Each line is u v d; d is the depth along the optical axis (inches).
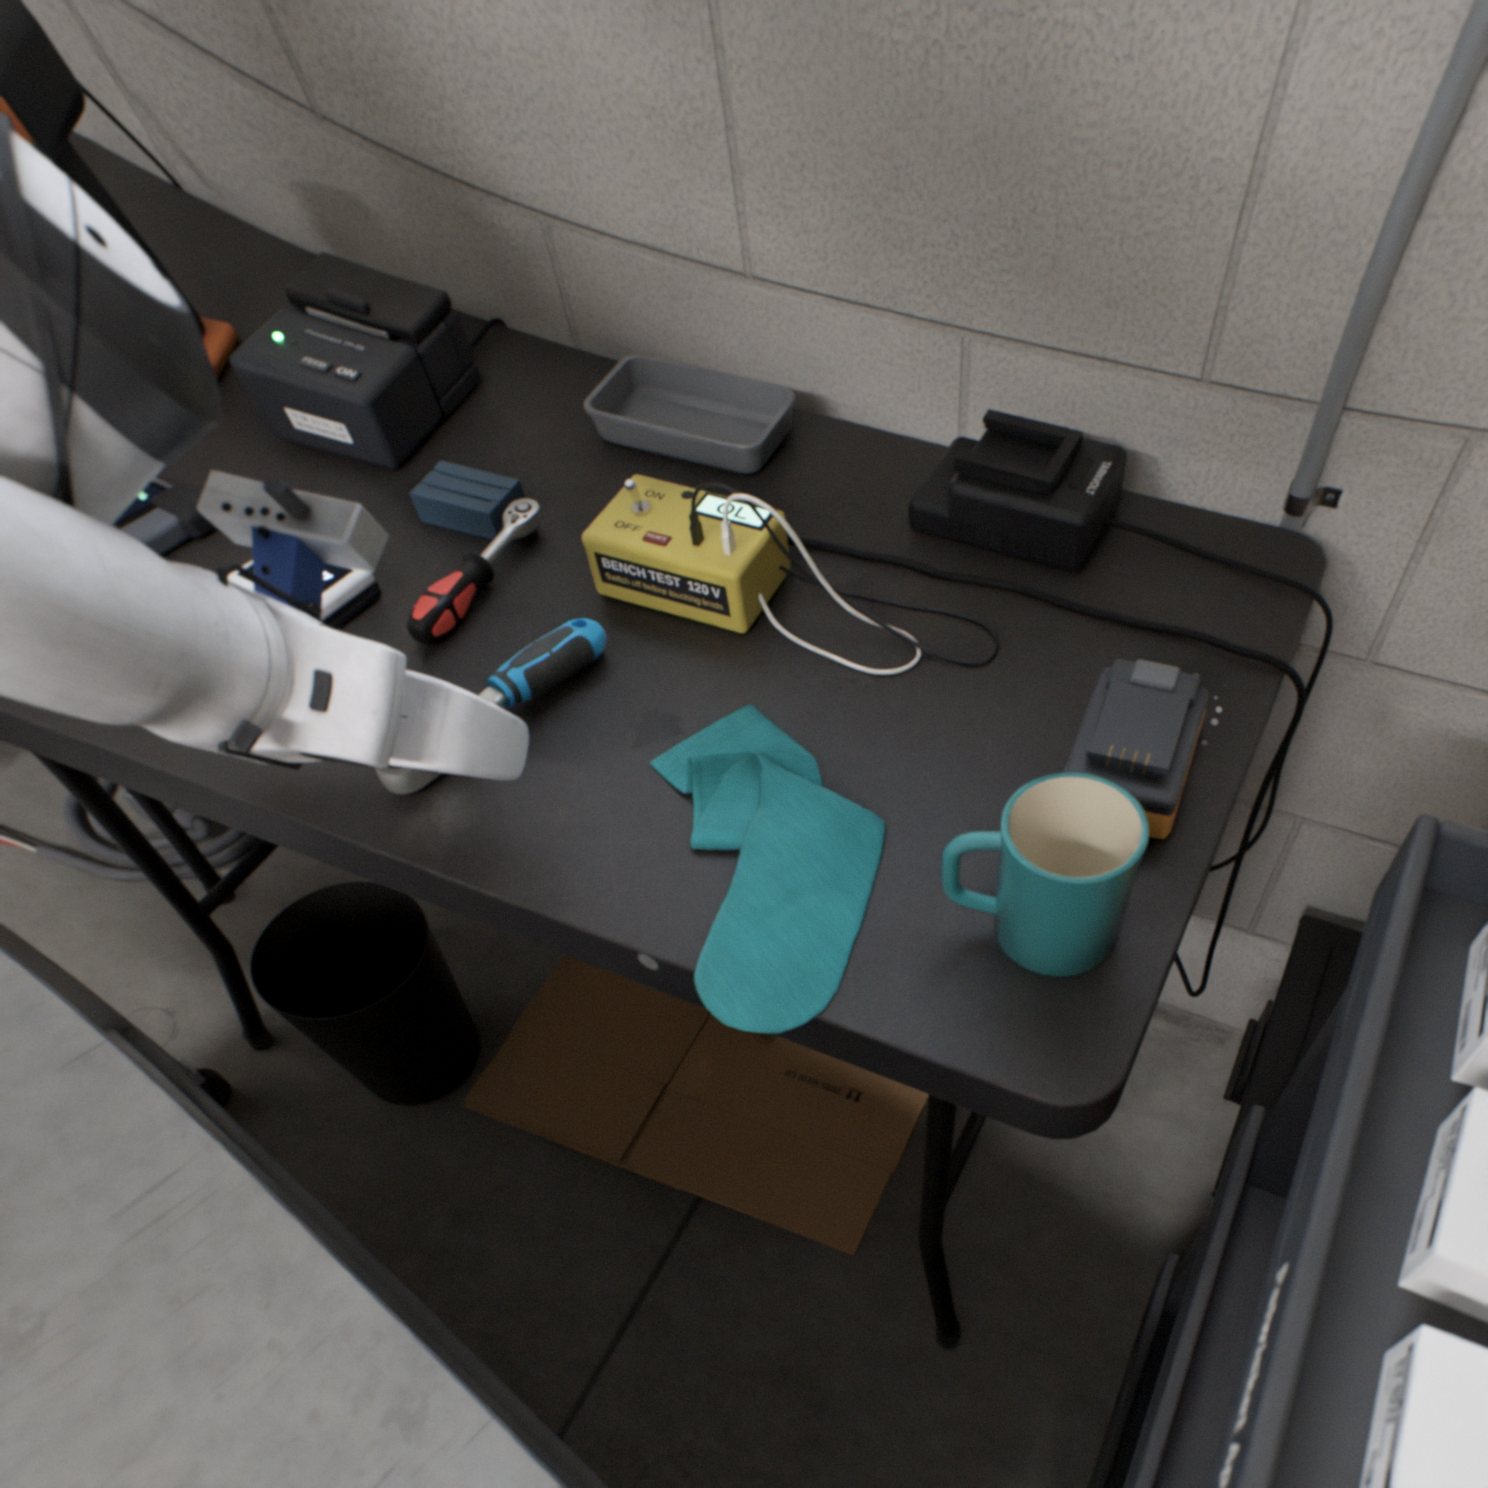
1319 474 34.91
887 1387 50.18
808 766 29.98
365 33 39.01
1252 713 31.21
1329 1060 22.94
